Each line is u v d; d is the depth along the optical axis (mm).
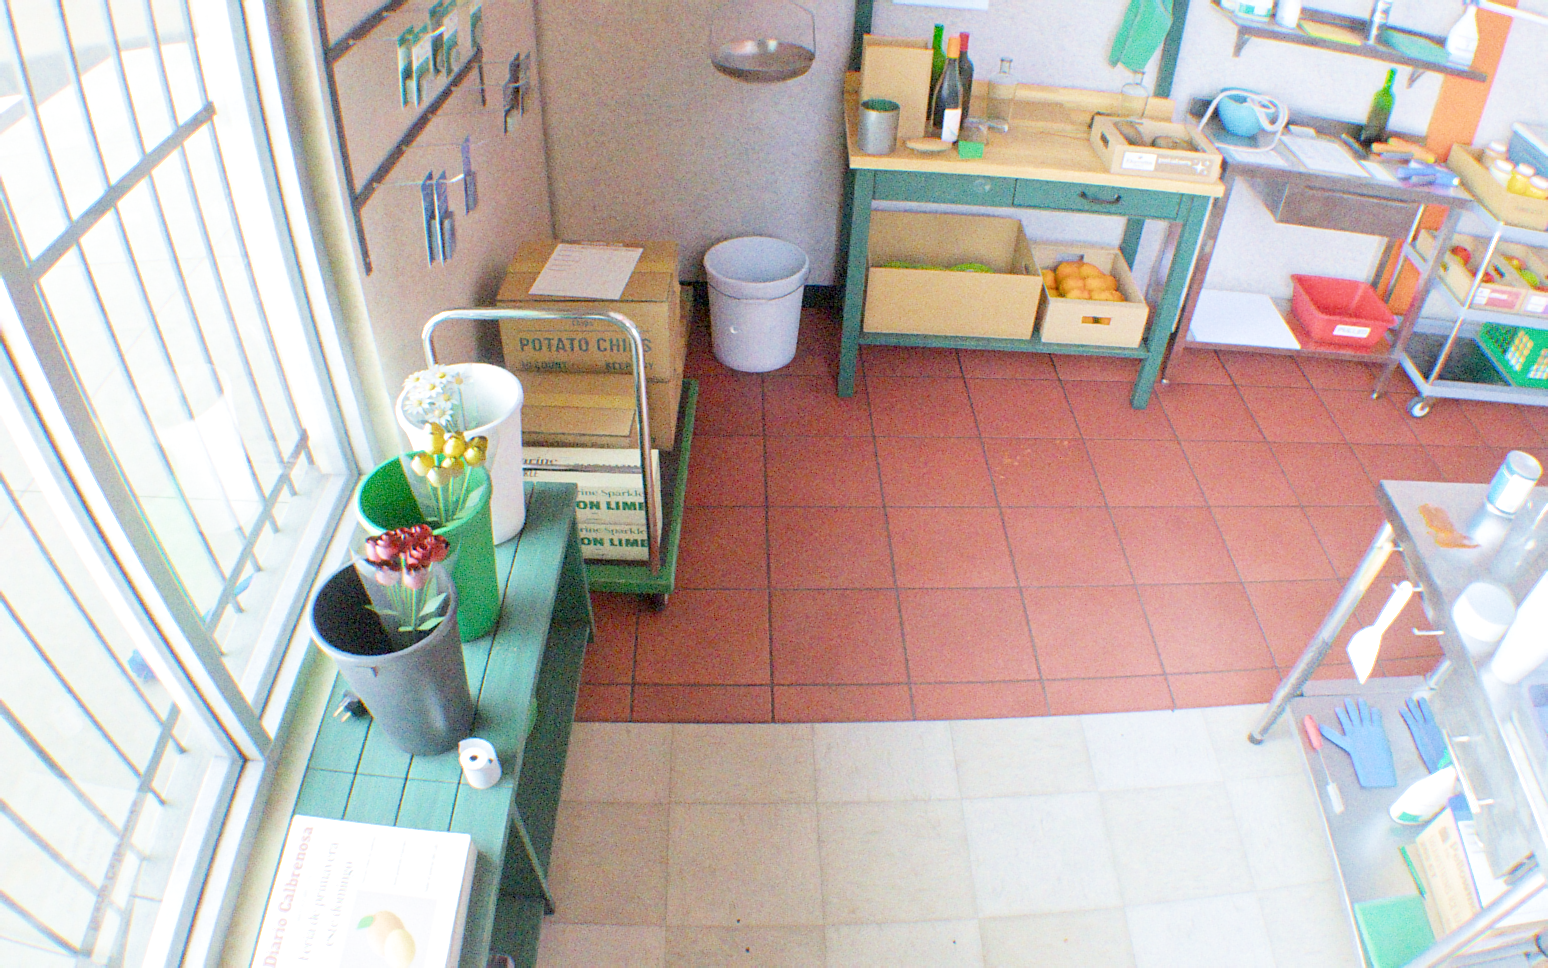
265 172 1558
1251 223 3315
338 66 1561
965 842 2120
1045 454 3073
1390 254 3278
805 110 3090
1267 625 2581
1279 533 2846
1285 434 3198
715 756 2272
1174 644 2531
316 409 1940
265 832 1484
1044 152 2716
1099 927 1961
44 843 1154
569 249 2594
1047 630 2562
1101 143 2702
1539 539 1650
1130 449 3106
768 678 2430
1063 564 2735
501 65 2562
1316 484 3016
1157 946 1921
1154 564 2742
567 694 2276
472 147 2395
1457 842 1694
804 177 3260
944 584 2671
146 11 1305
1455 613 1505
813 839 2120
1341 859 1823
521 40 2732
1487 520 1685
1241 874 2043
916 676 2446
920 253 3333
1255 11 2611
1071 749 2303
